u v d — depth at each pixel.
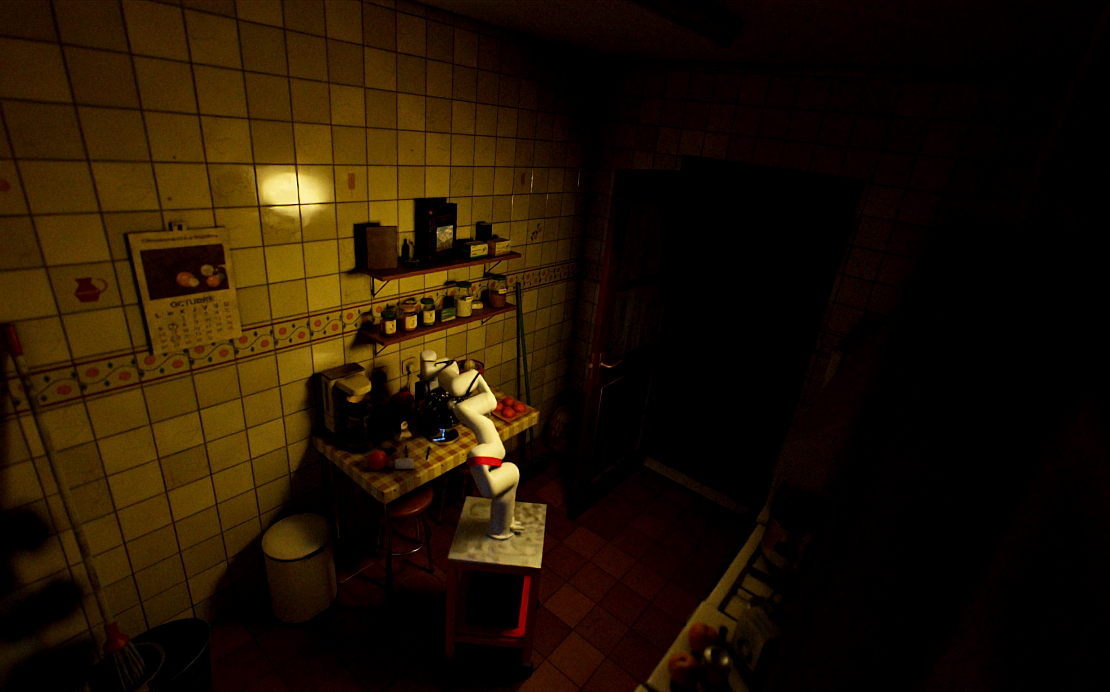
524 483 3.421
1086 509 0.204
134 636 2.045
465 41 2.367
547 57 2.794
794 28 1.822
